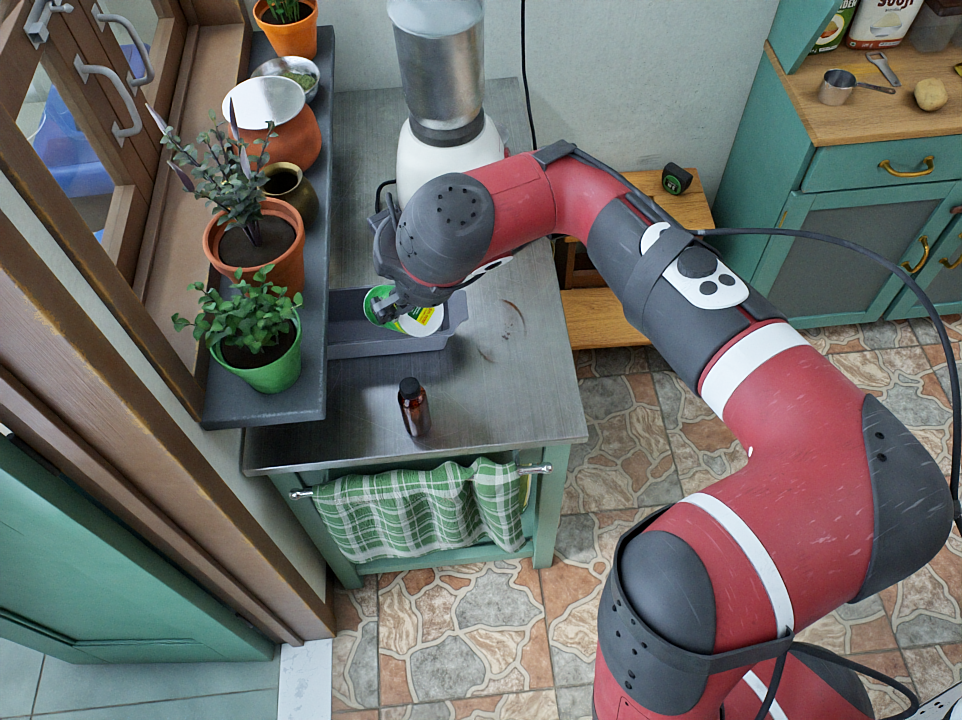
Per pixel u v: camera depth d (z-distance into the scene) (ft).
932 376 6.790
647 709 1.584
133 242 3.546
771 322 1.806
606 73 5.567
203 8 4.587
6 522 3.019
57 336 2.187
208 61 4.474
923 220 5.662
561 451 4.072
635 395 6.766
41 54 2.879
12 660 5.627
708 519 1.467
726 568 1.395
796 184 5.245
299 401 3.298
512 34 5.215
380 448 3.787
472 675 5.476
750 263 6.116
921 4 5.042
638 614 1.457
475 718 5.315
